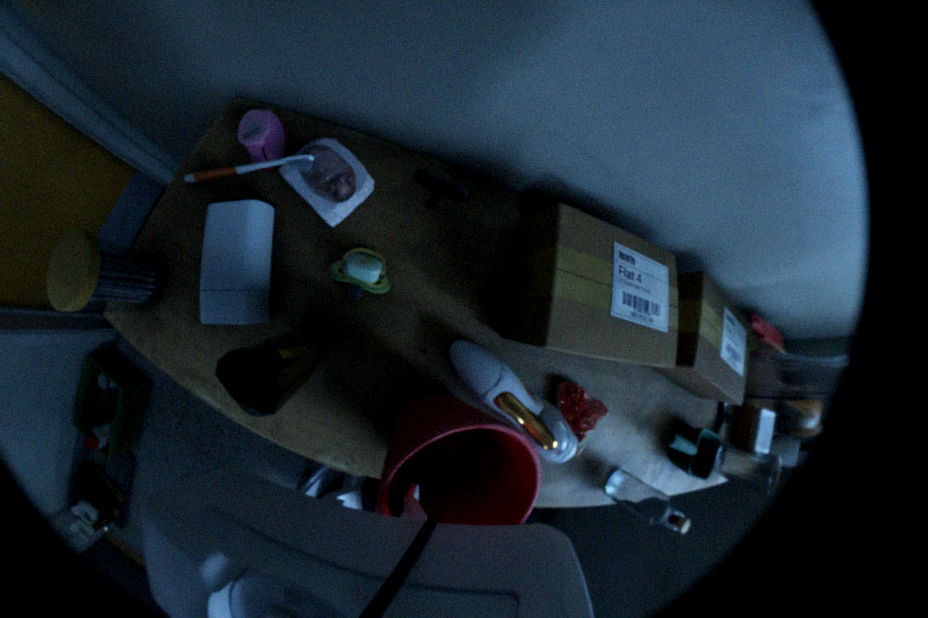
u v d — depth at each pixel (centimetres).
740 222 14.0
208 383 17.8
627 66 10.8
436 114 22.1
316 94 24.9
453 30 14.0
